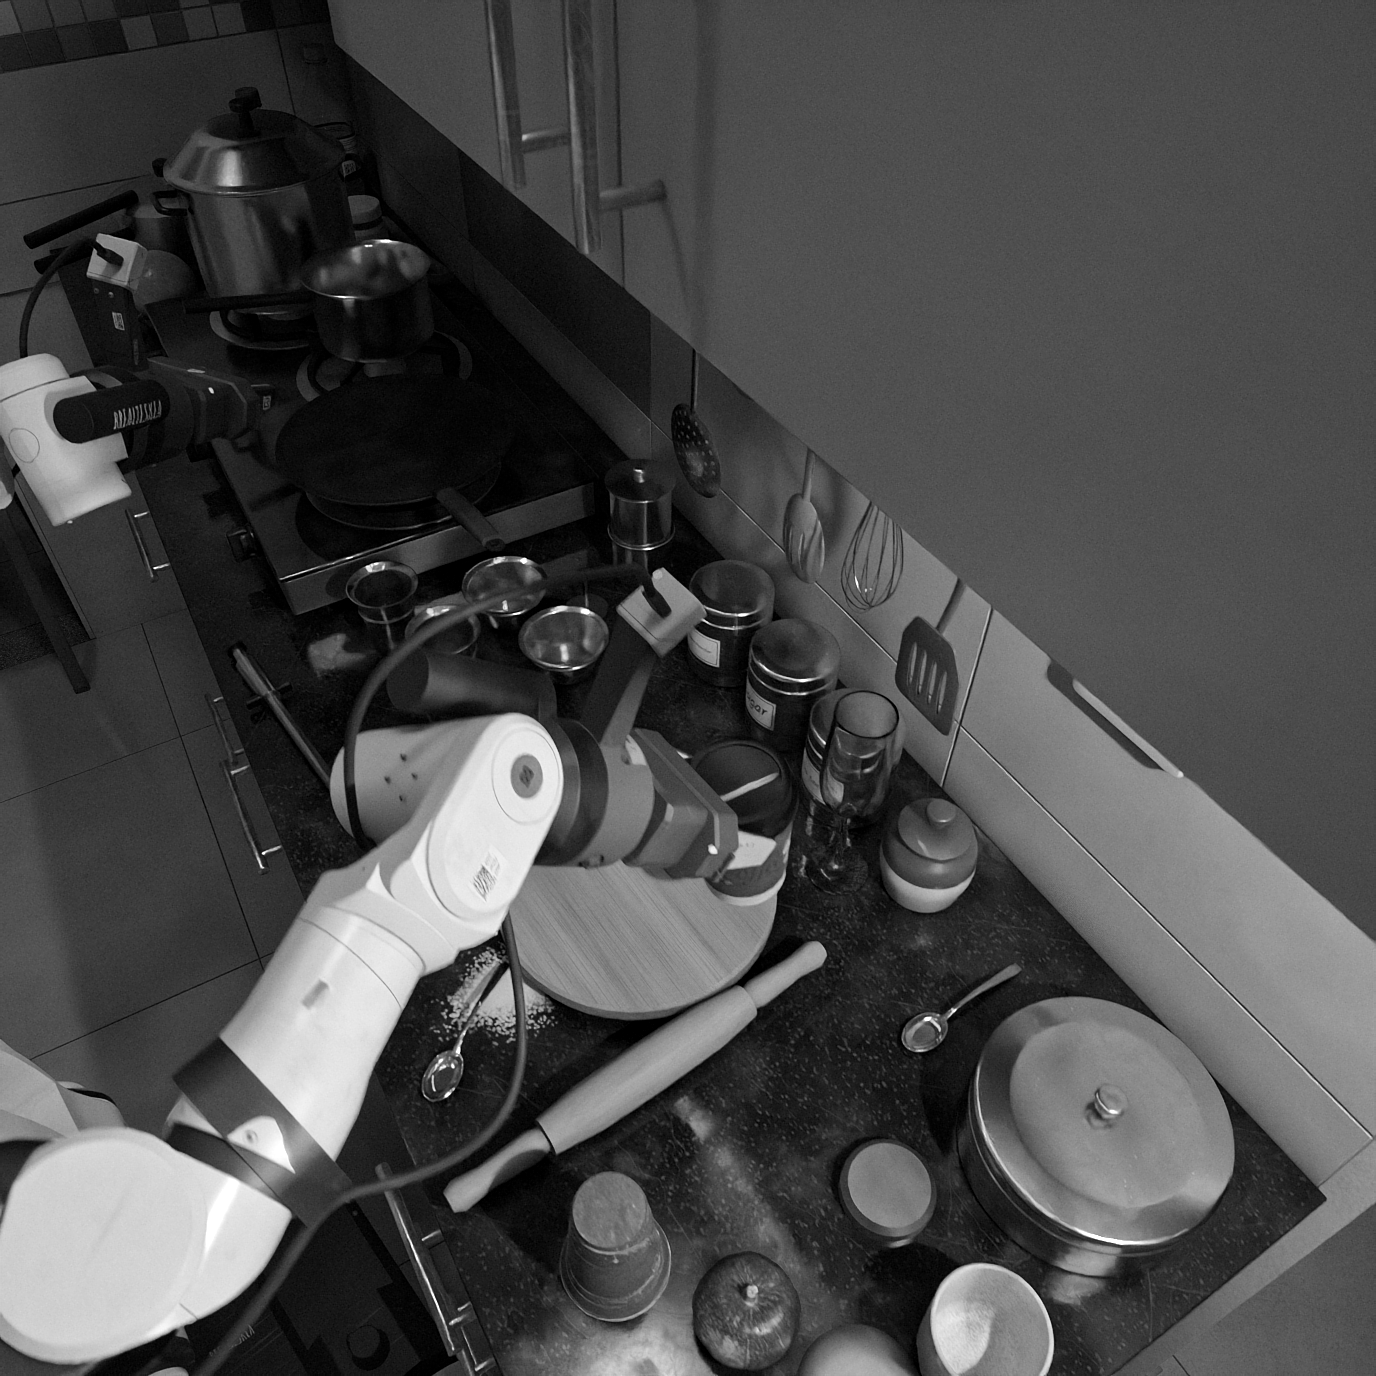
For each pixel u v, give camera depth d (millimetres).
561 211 604
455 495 1162
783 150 411
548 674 1180
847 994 944
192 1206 405
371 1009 497
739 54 412
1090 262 307
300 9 1898
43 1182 391
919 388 393
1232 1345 1513
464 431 1302
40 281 827
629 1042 911
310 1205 463
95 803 2151
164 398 881
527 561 1272
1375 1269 1582
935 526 414
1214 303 278
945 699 919
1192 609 320
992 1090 812
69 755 2235
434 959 530
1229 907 815
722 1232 807
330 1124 471
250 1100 453
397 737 587
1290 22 235
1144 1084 813
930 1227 811
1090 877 949
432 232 1901
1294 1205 823
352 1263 1401
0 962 1904
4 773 2200
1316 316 255
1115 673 358
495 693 602
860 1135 859
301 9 1899
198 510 1404
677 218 497
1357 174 235
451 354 1445
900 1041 914
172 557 1338
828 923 993
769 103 408
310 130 1443
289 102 1983
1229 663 315
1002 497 375
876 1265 792
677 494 1409
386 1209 1631
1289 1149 849
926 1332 710
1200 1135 786
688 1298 776
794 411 471
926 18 326
